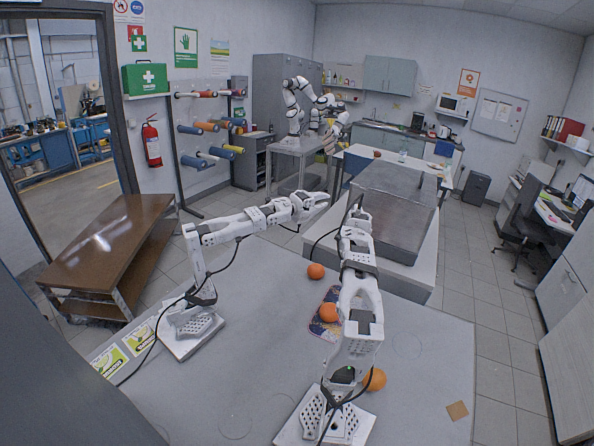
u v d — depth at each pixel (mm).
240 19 2349
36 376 97
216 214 2625
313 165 4297
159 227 2048
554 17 1671
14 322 115
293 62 2804
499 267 2073
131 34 1465
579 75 1900
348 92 3969
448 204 3331
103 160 4203
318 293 646
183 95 2009
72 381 152
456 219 2929
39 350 129
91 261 1199
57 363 148
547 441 716
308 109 3566
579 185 1600
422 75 3224
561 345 984
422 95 3370
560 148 2306
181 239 2183
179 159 2405
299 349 496
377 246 718
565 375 848
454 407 365
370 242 416
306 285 670
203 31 2034
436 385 413
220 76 2486
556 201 1981
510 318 1506
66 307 1158
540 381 1023
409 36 3030
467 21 2494
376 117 3935
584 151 1663
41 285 995
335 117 2100
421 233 625
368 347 260
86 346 1115
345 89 3970
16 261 1140
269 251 790
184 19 1798
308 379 435
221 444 309
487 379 1108
